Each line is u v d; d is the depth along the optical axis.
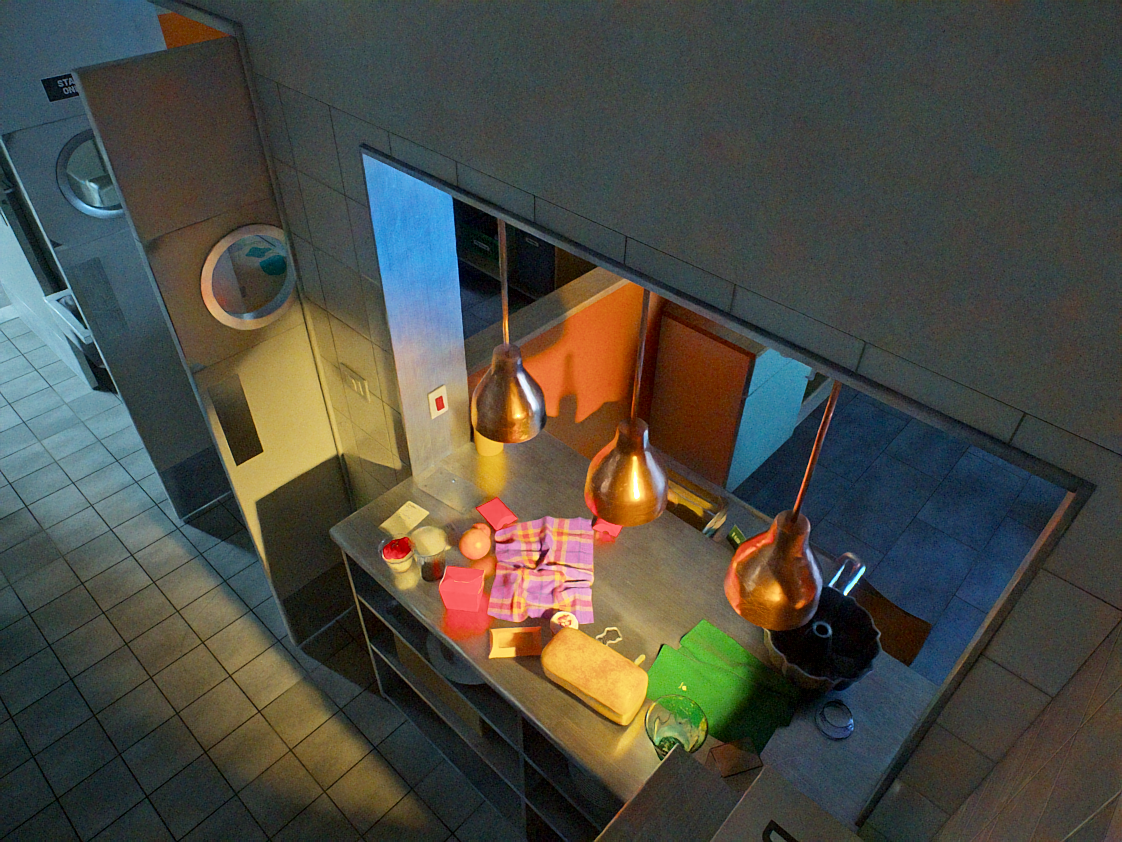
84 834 2.355
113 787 2.464
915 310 0.914
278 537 2.511
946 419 0.950
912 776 1.327
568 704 1.675
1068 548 0.925
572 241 1.271
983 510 3.477
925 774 1.301
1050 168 0.747
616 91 1.062
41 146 2.286
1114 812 0.544
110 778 2.485
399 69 1.364
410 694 2.585
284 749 2.573
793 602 1.352
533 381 1.747
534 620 1.835
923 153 0.822
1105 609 0.930
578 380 2.831
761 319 1.079
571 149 1.172
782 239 0.993
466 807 2.446
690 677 1.720
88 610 2.962
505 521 2.049
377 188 1.626
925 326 0.915
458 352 2.072
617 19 1.005
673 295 1.156
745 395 2.986
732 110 0.954
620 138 1.096
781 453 3.730
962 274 0.855
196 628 2.915
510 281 4.668
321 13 1.444
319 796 2.460
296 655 2.840
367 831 2.384
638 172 1.104
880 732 1.643
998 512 3.470
